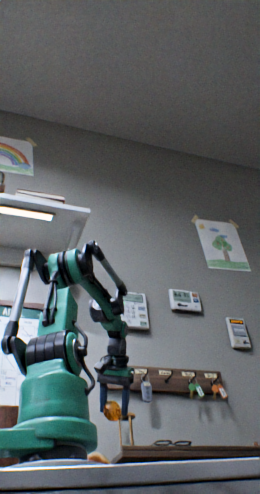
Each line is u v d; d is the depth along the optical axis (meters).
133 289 1.843
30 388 0.621
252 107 2.312
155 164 2.352
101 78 2.113
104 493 0.388
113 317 0.999
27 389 0.623
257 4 1.908
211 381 1.697
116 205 2.086
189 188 2.334
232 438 1.614
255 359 1.848
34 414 0.596
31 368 0.649
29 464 0.536
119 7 1.871
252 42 2.041
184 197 2.280
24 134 2.149
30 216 1.595
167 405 1.602
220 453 1.419
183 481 0.408
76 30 1.930
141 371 1.623
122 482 0.394
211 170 2.485
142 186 2.221
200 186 2.373
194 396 1.658
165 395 1.622
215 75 2.154
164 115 2.300
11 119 2.178
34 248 1.752
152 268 1.941
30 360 0.658
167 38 1.993
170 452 1.367
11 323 0.691
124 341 1.092
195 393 1.656
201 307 1.909
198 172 2.436
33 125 2.206
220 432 1.612
